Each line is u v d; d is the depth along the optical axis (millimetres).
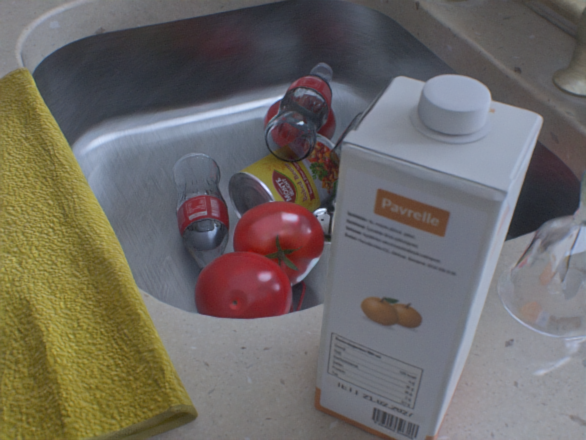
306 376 467
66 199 564
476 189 306
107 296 497
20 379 452
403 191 321
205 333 488
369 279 361
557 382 473
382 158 318
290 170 775
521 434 445
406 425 418
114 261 514
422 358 378
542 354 489
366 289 366
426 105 326
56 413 431
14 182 581
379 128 332
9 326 480
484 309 514
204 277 672
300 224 711
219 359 474
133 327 474
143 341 465
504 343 493
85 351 468
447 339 363
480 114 323
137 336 469
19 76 670
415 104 347
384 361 392
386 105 346
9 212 556
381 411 420
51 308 488
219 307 658
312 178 784
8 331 477
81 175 587
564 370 480
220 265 670
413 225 329
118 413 437
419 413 407
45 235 540
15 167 594
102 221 550
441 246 329
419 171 313
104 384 451
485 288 373
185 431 436
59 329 476
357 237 349
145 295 510
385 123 335
